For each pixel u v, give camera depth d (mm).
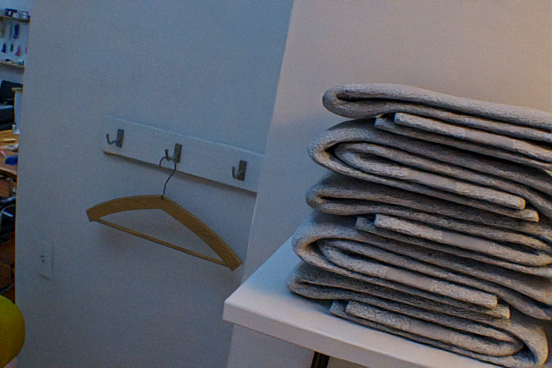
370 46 581
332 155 428
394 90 393
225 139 1171
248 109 1140
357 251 418
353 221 439
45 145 1354
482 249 383
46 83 1317
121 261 1335
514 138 372
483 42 539
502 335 394
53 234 1402
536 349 385
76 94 1289
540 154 360
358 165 403
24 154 1387
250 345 707
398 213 405
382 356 394
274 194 653
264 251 673
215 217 1216
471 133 374
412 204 400
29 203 1414
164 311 1318
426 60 563
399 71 576
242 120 1149
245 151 1141
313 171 631
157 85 1204
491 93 546
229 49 1129
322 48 600
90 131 1293
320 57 603
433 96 386
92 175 1316
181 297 1292
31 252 1447
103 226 1334
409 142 398
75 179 1338
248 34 1108
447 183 384
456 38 548
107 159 1290
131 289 1342
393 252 418
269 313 425
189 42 1157
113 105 1256
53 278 1435
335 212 423
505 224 384
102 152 1292
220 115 1165
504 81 539
